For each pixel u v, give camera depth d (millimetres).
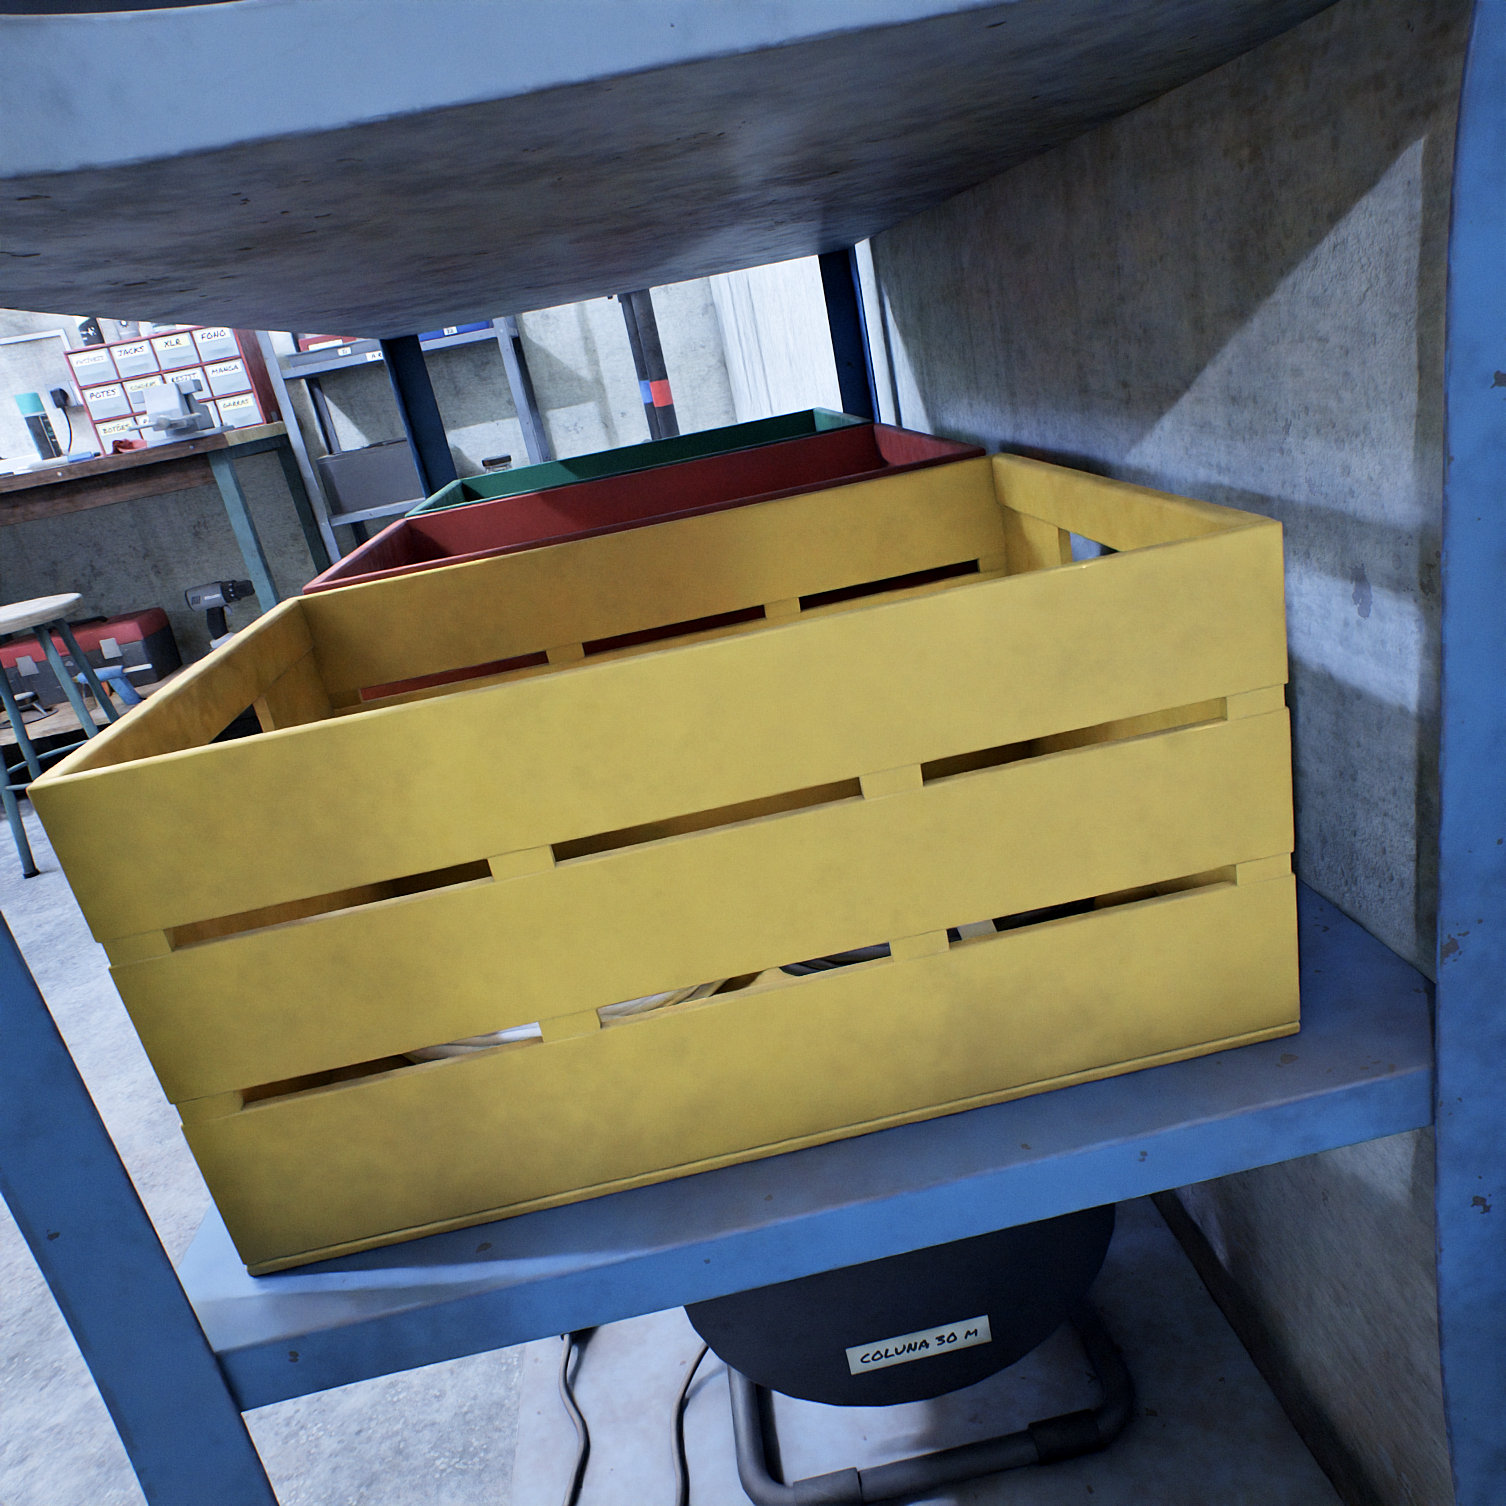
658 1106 410
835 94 351
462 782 362
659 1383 812
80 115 266
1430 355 406
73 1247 360
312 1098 393
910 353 1143
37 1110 343
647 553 627
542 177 396
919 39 299
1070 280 708
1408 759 473
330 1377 393
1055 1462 705
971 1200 400
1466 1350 448
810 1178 410
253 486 3249
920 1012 410
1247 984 423
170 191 303
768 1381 706
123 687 2881
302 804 358
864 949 499
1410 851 486
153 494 2661
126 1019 1751
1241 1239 784
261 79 267
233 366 2939
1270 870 408
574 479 1228
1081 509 513
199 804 354
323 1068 389
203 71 265
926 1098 423
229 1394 387
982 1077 423
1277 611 376
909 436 813
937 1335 709
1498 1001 395
